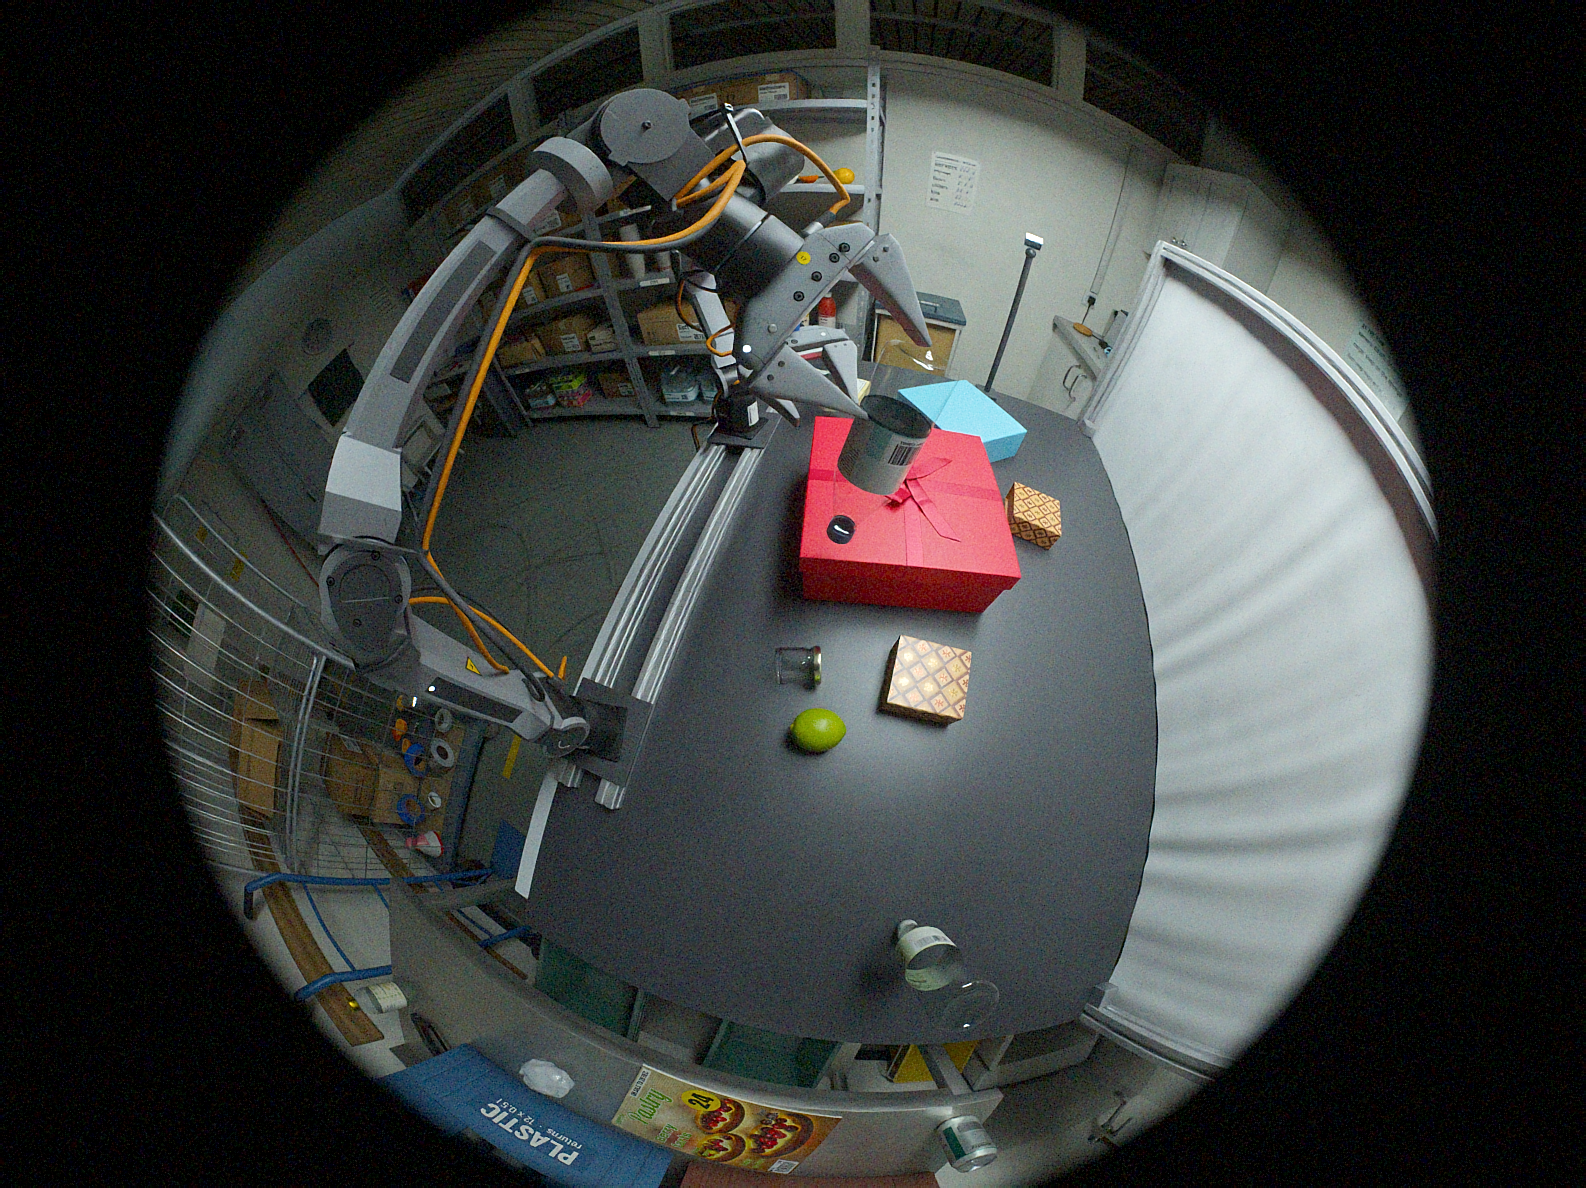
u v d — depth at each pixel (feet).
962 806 1.399
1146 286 1.267
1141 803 1.244
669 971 1.031
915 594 1.746
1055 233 2.647
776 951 1.110
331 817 1.577
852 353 1.208
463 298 0.269
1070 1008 0.684
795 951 1.109
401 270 3.028
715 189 0.366
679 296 1.763
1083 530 2.115
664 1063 0.616
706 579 1.989
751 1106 0.443
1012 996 0.840
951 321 3.831
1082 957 0.865
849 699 1.667
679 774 1.514
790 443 2.497
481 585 5.107
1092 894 1.057
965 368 5.436
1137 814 1.219
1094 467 2.449
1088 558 2.003
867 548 1.553
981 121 1.470
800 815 1.425
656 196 0.352
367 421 0.252
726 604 1.914
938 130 1.848
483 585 5.105
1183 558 1.467
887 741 1.567
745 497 2.260
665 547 1.978
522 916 2.713
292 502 2.393
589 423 7.049
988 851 1.280
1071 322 3.704
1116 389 2.181
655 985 0.981
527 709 0.908
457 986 0.556
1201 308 0.865
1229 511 1.055
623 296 5.342
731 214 0.439
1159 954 0.551
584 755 1.433
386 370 0.237
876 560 1.524
